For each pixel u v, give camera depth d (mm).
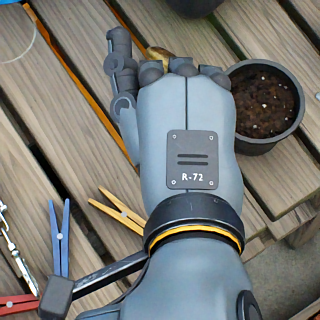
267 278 1567
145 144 585
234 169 583
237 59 1706
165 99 587
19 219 773
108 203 778
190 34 832
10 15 837
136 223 766
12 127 801
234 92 749
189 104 586
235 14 839
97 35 831
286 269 1572
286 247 1585
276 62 751
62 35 831
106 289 753
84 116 804
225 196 575
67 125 801
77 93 812
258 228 771
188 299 501
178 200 555
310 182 785
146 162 582
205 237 541
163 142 580
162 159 577
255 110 745
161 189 574
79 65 821
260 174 787
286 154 793
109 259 810
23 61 822
